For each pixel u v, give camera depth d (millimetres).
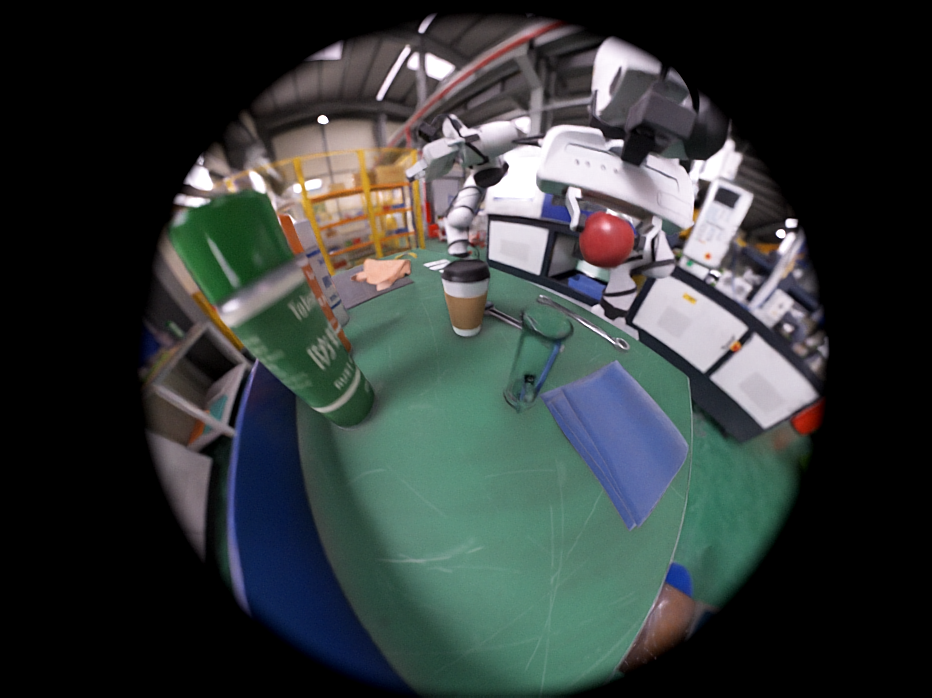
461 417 173
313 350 89
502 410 181
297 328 74
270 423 98
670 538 67
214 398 562
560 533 95
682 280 749
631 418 159
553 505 113
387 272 451
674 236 739
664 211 92
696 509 436
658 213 97
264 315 53
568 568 73
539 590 64
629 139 57
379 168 1755
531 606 55
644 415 154
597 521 97
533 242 1610
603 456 135
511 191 1388
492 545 92
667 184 77
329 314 176
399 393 189
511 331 277
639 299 1103
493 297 360
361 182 1776
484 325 285
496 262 2166
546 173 117
